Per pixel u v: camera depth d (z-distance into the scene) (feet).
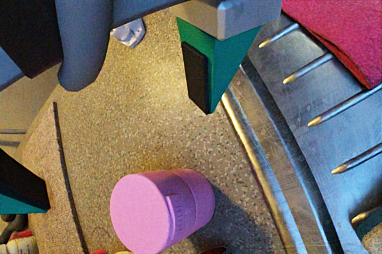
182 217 0.455
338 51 0.483
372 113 0.435
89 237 0.976
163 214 0.434
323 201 0.480
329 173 0.483
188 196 0.514
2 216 1.891
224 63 0.231
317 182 0.497
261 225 0.550
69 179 1.126
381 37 0.376
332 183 0.475
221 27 0.175
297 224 0.491
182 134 0.729
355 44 0.412
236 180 0.608
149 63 0.860
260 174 0.560
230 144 0.631
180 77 0.762
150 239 0.446
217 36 0.183
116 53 1.001
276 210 0.523
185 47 0.243
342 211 0.450
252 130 0.591
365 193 0.424
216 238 0.616
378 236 0.318
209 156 0.664
